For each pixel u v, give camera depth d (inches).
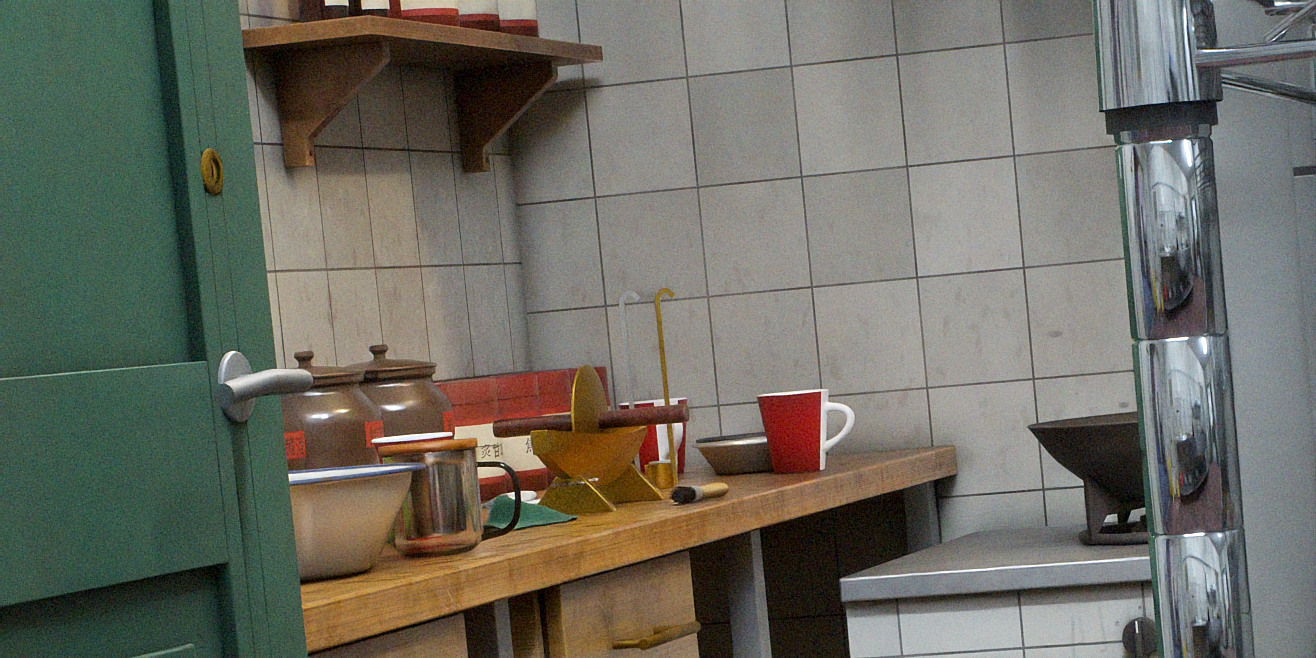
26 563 91.79
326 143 180.26
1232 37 52.84
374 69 173.72
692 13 201.07
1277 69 52.74
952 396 200.03
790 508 169.86
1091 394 198.25
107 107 97.97
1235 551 37.72
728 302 202.37
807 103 200.13
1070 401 198.55
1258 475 53.43
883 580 174.51
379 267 185.58
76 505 94.28
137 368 97.74
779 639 203.78
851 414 182.69
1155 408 37.54
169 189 100.96
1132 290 37.63
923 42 198.29
